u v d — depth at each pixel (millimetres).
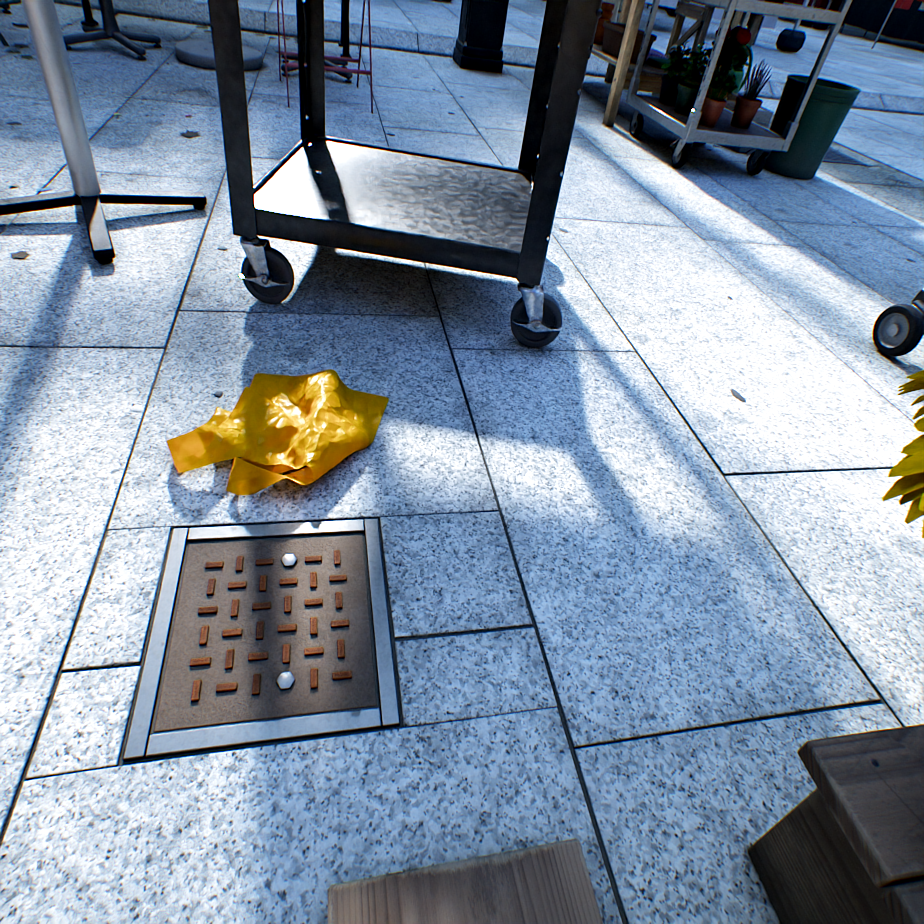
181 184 1756
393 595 796
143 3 3691
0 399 970
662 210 2197
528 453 1053
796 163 2821
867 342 1590
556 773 652
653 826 626
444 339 1300
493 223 1307
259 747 630
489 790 630
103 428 952
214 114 2342
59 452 901
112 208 1569
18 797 569
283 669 701
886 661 825
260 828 575
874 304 1798
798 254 2044
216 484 898
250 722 652
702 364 1376
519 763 655
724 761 688
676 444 1133
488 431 1083
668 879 592
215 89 2629
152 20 3641
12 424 931
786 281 1840
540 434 1098
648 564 898
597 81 4229
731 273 1824
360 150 1577
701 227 2116
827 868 521
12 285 1227
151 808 575
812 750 475
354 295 1391
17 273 1264
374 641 742
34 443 908
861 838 434
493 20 3753
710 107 2572
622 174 2487
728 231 2125
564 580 854
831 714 752
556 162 1077
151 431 963
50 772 587
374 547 851
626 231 1972
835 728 739
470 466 1007
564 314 1465
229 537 828
